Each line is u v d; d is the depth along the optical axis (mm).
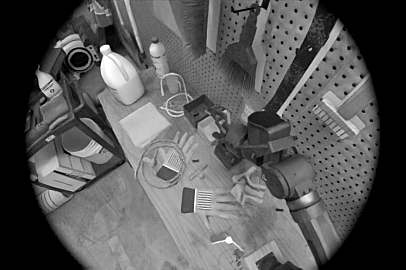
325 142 379
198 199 621
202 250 552
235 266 528
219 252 550
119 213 1348
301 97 375
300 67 290
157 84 903
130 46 1460
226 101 692
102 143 1081
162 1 577
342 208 423
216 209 619
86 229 1265
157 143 739
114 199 1400
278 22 316
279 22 314
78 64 2057
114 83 686
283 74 384
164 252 1226
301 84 356
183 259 1207
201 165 682
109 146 1157
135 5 961
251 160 325
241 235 577
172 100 806
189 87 897
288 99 412
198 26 451
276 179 244
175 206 620
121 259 1179
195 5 416
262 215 610
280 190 242
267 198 640
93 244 1213
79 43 1786
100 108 1676
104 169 1355
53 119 797
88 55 1940
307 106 380
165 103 826
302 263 524
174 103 827
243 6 362
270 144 241
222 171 688
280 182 235
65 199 1265
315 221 213
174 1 477
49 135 742
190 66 800
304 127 415
